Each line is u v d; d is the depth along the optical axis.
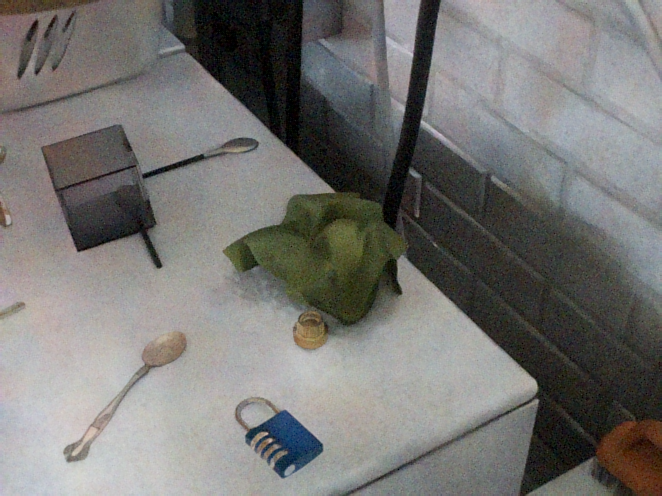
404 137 0.909
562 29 0.893
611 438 0.865
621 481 0.845
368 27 1.187
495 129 1.032
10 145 1.066
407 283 0.889
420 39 0.826
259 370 0.802
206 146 1.066
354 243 0.886
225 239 0.938
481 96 1.041
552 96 0.935
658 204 0.866
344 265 0.884
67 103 1.137
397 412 0.767
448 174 1.139
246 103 1.595
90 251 0.922
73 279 0.891
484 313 1.173
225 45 1.537
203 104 1.136
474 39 1.011
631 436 0.839
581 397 1.059
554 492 0.867
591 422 1.058
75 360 0.810
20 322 0.845
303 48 1.353
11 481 0.713
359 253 0.886
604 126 0.887
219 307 0.862
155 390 0.784
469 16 1.013
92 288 0.881
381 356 0.815
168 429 0.752
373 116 1.256
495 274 1.125
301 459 0.715
